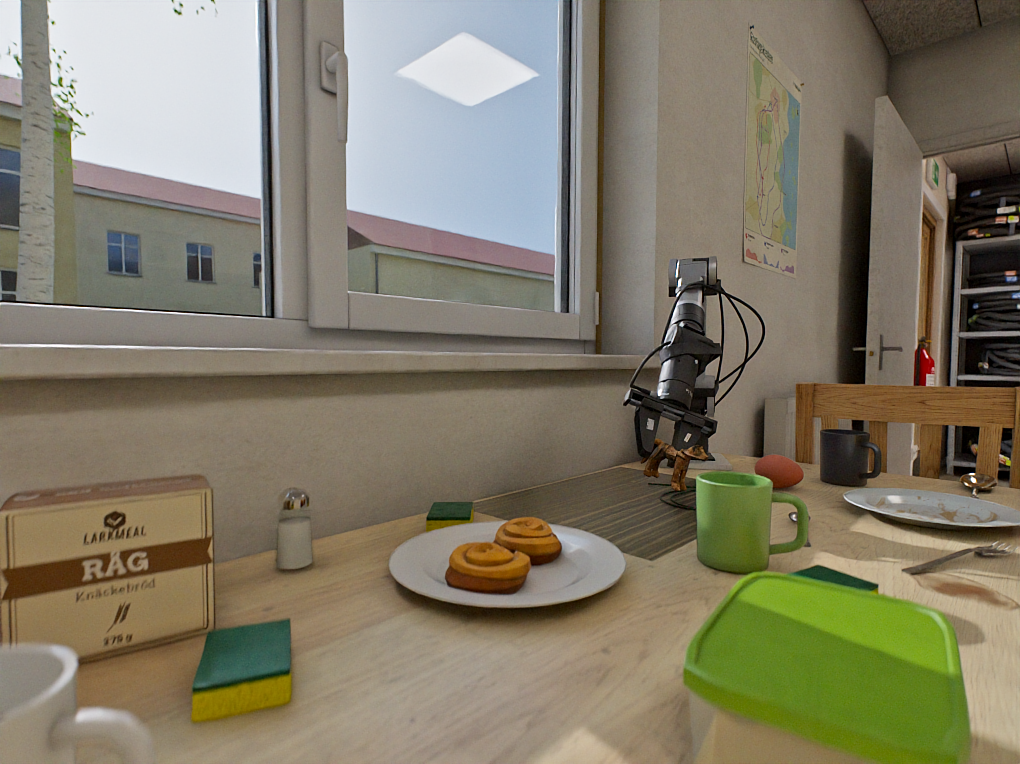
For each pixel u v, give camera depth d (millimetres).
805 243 2129
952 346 4762
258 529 675
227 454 646
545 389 1053
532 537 614
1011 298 4466
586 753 326
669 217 1371
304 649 442
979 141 2783
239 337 809
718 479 666
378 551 666
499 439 968
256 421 668
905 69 2978
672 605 522
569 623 486
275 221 859
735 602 380
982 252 5006
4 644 395
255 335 825
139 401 582
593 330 1401
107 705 371
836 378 2509
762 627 345
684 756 324
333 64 844
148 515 438
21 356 492
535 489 984
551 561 617
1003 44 2714
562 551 646
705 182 1505
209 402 630
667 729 347
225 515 647
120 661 425
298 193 865
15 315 635
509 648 443
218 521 642
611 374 1212
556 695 382
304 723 352
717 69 1532
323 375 728
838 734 251
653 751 328
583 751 328
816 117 2167
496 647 445
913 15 2670
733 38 1598
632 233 1368
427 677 403
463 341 1119
